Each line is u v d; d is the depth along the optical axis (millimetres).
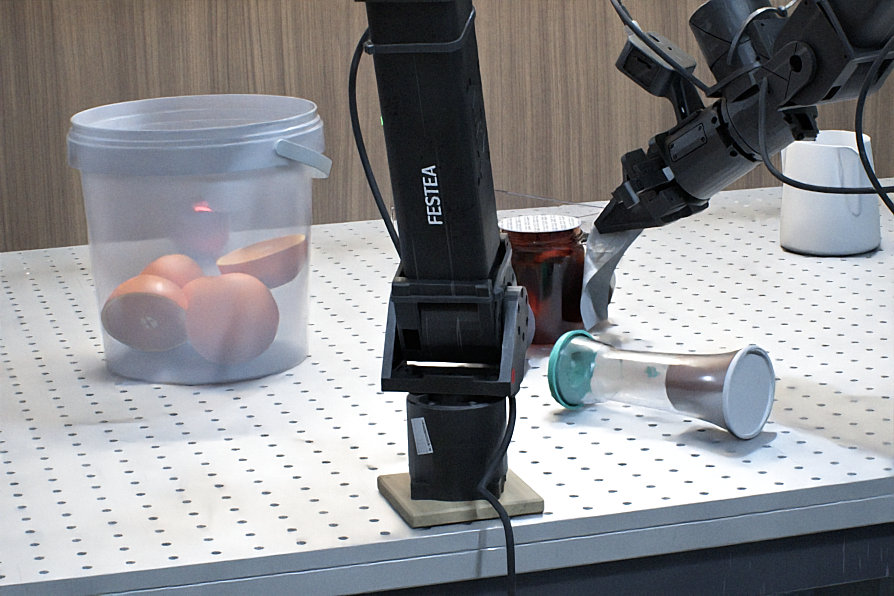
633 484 1404
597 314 1782
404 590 1333
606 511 1353
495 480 1353
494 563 1336
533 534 1338
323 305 1916
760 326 1798
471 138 1281
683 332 1786
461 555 1328
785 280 1960
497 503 1313
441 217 1308
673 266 2030
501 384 1336
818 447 1468
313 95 2243
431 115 1271
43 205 2186
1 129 2158
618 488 1397
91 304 1946
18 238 2185
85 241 2206
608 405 1584
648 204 1671
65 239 2199
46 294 1990
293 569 1298
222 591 1289
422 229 1315
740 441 1487
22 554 1300
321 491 1407
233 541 1317
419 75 1258
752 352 1487
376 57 1259
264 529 1337
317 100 2245
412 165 1292
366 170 1410
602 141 2343
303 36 2228
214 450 1501
